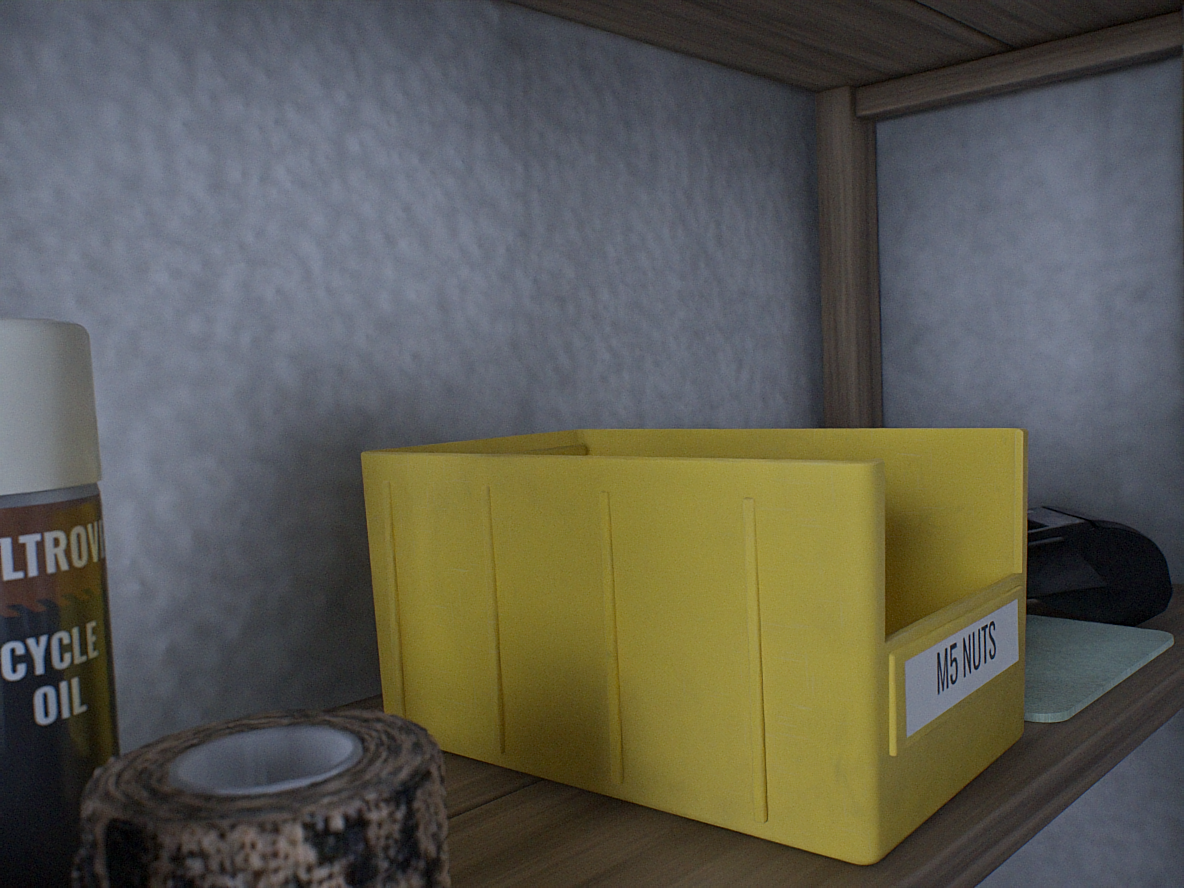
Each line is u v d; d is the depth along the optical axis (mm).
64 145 440
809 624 330
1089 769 428
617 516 374
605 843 354
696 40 677
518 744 417
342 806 215
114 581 457
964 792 383
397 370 561
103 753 301
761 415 801
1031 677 504
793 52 712
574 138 654
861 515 317
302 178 519
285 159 513
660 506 362
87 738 295
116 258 456
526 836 362
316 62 524
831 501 321
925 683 346
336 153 533
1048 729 444
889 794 332
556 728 403
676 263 726
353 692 545
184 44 476
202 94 482
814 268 850
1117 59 683
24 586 279
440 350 582
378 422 553
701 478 350
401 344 563
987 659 390
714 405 759
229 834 207
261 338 505
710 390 755
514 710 416
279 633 514
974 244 799
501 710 418
